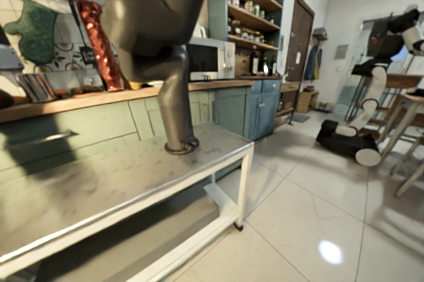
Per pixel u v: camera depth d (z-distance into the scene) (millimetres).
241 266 580
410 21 704
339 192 932
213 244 680
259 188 1040
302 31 2122
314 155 1418
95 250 400
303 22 2040
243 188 548
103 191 259
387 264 509
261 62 1678
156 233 465
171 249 480
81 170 325
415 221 661
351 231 670
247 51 1453
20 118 282
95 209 218
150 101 514
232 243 681
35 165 343
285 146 1634
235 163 1114
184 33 218
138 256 392
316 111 3217
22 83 303
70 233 187
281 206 875
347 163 1247
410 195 829
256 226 761
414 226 637
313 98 3335
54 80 620
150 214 539
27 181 282
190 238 532
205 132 536
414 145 872
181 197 624
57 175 305
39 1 478
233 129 936
